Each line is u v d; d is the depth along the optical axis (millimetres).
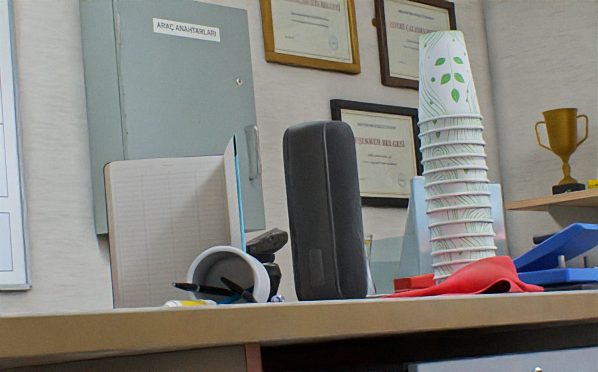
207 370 1306
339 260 1464
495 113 4368
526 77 4305
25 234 2988
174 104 3219
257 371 1285
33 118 3071
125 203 1834
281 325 1271
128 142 3101
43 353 1076
